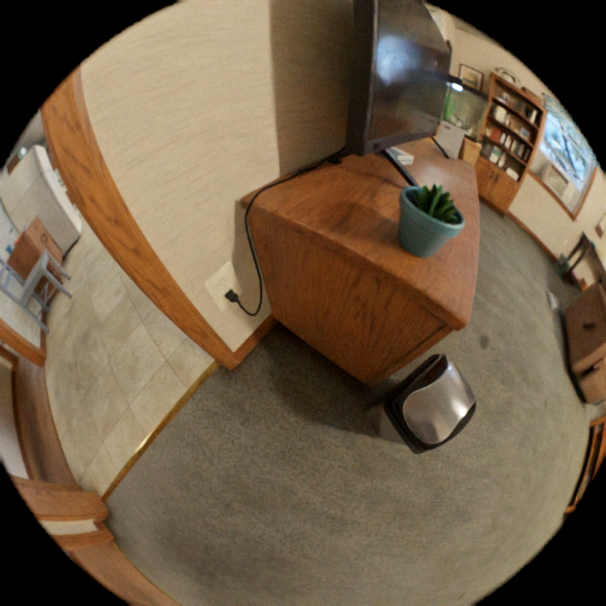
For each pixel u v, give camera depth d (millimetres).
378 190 361
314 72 232
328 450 605
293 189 355
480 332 799
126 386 688
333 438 626
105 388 669
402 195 217
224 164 285
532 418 522
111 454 514
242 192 360
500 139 904
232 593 227
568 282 1077
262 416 666
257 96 219
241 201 349
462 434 580
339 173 399
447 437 314
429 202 203
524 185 1095
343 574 320
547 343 722
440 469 524
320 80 260
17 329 397
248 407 681
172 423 633
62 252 1207
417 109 311
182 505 465
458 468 509
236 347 703
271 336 816
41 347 672
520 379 648
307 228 298
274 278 530
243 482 543
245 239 452
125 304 910
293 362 763
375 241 277
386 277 264
